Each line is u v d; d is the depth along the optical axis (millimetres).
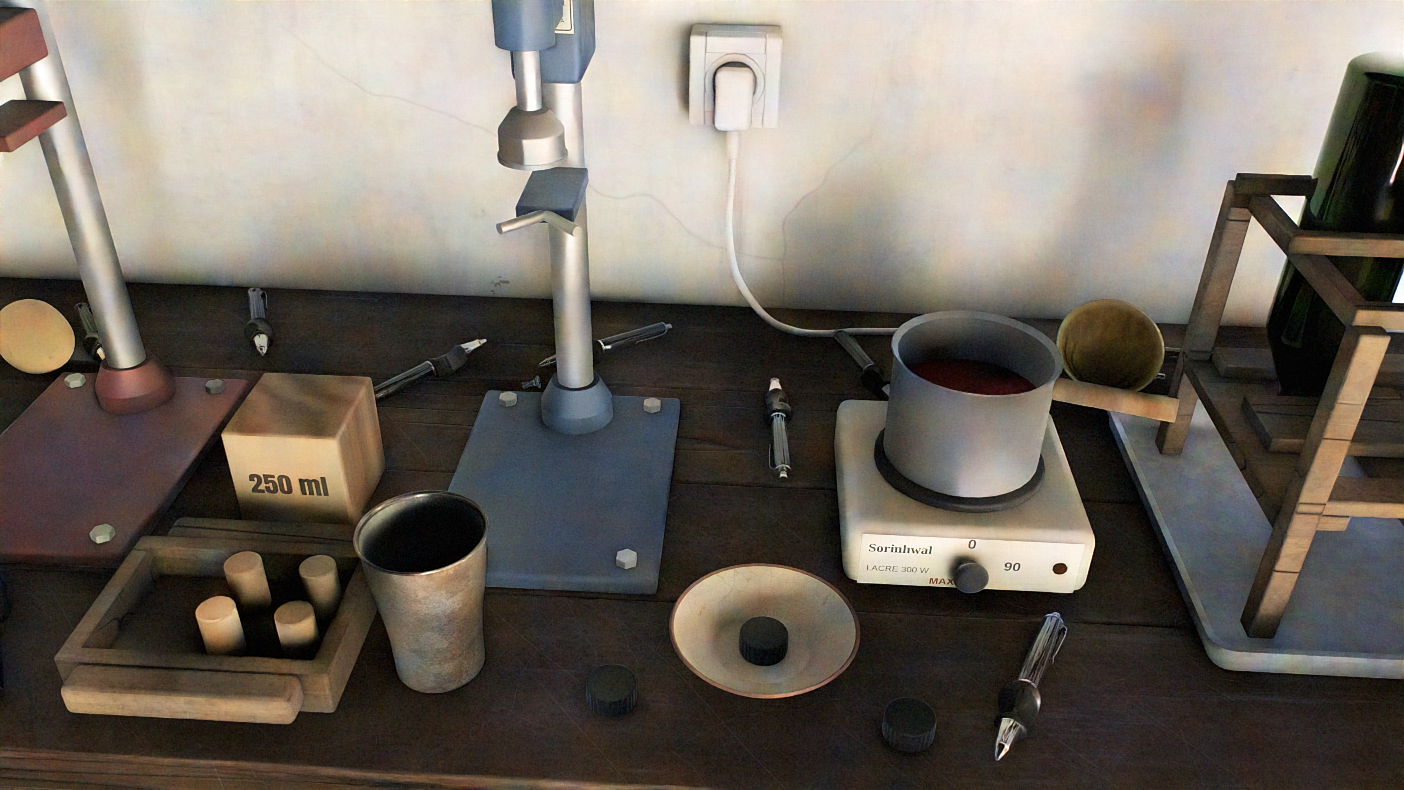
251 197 1150
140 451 928
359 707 726
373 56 1066
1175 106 1049
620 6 1030
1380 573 844
